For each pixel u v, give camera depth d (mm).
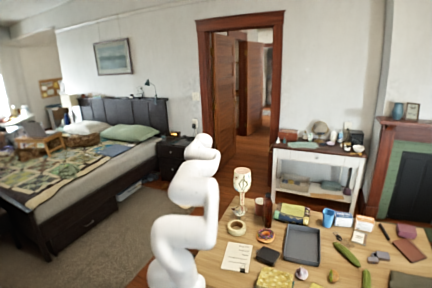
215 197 640
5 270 1853
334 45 2373
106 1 3444
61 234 2117
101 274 1902
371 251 1111
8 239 2267
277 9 2503
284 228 1346
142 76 3578
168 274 628
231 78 3791
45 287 1736
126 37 3486
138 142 3342
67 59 4224
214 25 2842
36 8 3860
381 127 2138
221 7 2756
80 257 2083
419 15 1716
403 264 996
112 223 2574
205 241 583
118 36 3545
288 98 2752
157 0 3081
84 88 4244
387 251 1093
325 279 991
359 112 2462
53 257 2067
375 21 2134
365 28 2195
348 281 964
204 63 3054
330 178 2818
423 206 2150
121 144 3293
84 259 2061
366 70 2310
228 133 3951
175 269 596
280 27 2532
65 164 2692
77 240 2306
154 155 3389
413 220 2237
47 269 1923
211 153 895
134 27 3370
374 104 2371
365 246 1149
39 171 2526
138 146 3233
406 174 2152
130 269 1959
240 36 4376
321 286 945
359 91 2401
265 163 3904
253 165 3852
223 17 2753
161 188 3284
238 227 1378
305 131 2682
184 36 3078
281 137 2722
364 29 2202
